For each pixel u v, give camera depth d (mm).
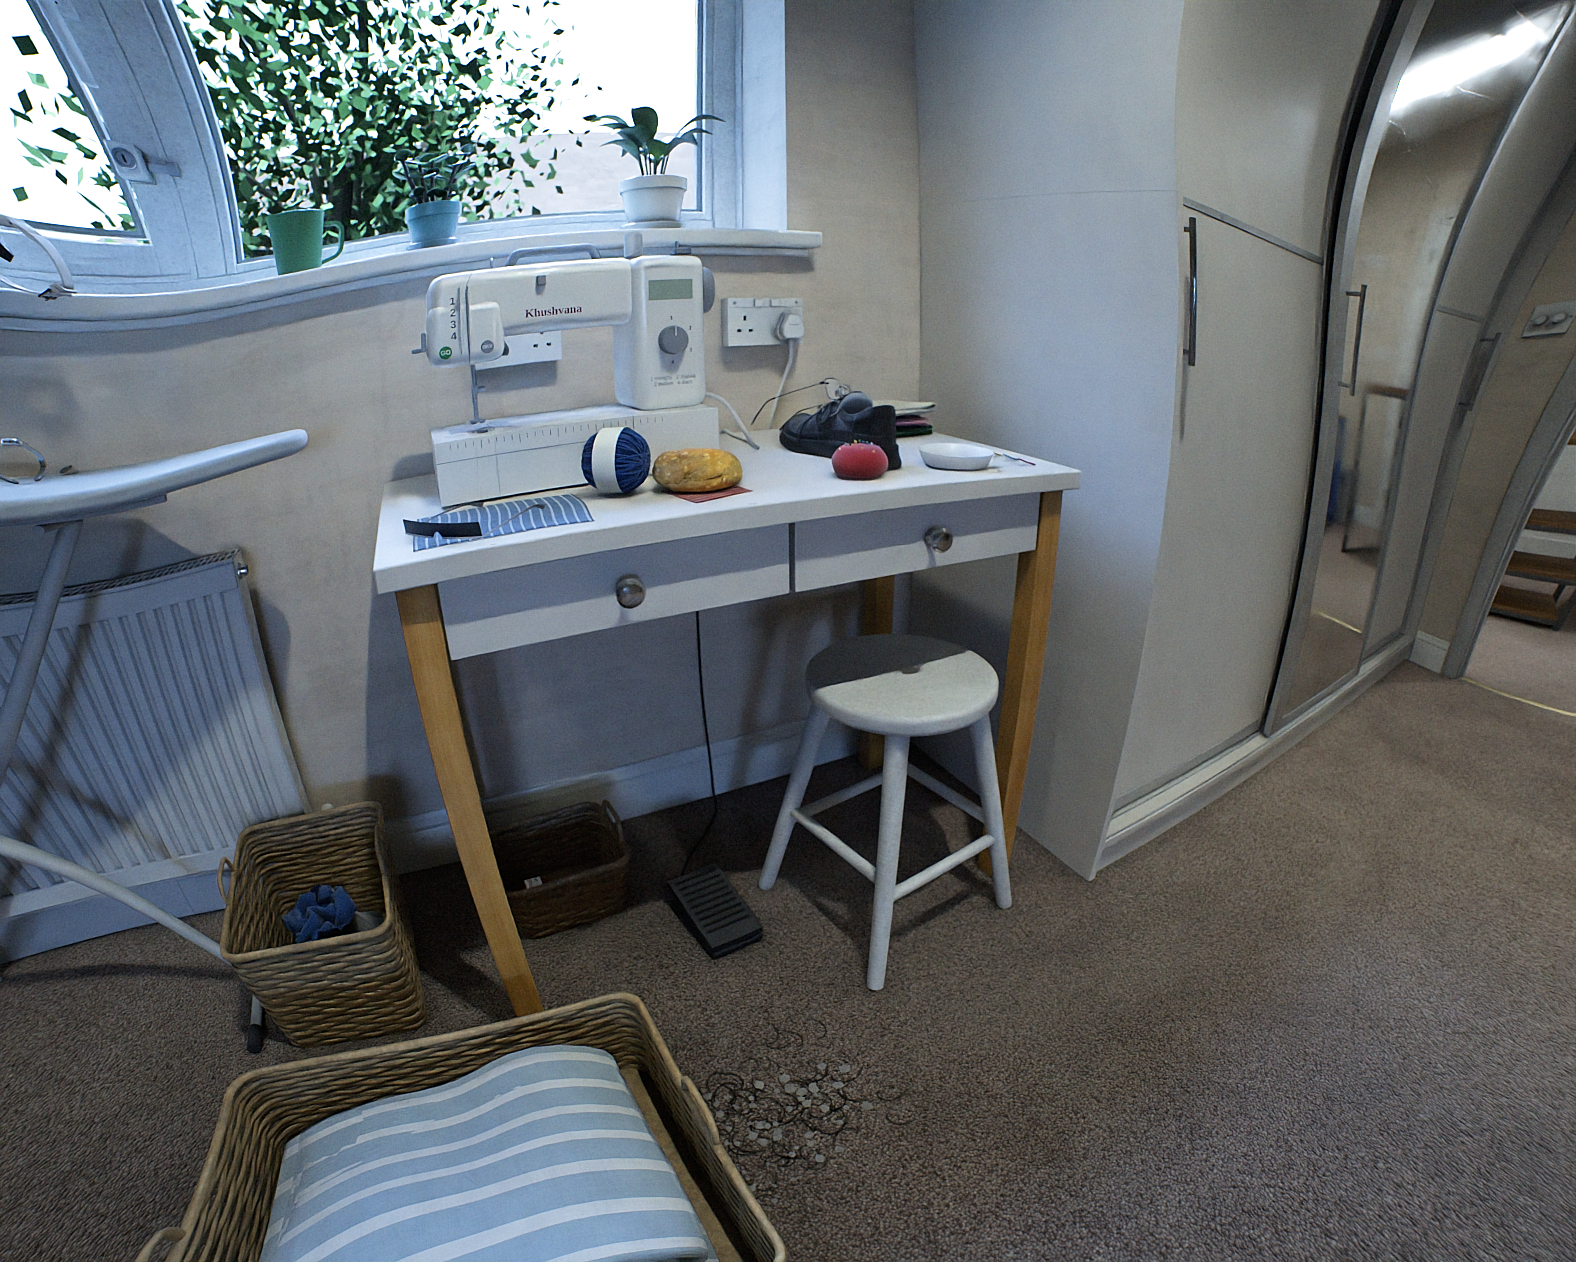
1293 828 1413
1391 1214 674
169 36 862
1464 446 1850
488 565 740
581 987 1135
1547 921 1057
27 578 856
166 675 939
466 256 1006
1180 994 1055
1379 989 960
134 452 876
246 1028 931
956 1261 684
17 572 848
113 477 689
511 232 1237
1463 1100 784
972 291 1306
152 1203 695
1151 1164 770
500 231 1226
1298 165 1034
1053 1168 796
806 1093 956
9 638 807
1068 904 1293
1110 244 993
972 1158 832
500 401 1166
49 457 821
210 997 973
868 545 973
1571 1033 870
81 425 827
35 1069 841
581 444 946
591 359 1210
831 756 1756
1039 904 1300
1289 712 1633
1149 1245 666
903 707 1056
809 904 1329
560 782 1470
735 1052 1027
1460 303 1578
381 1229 550
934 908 1309
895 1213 761
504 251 1031
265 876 1100
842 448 972
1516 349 1700
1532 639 2339
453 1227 561
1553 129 1445
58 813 908
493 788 1413
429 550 731
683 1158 843
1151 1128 825
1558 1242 662
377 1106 742
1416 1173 710
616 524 791
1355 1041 880
